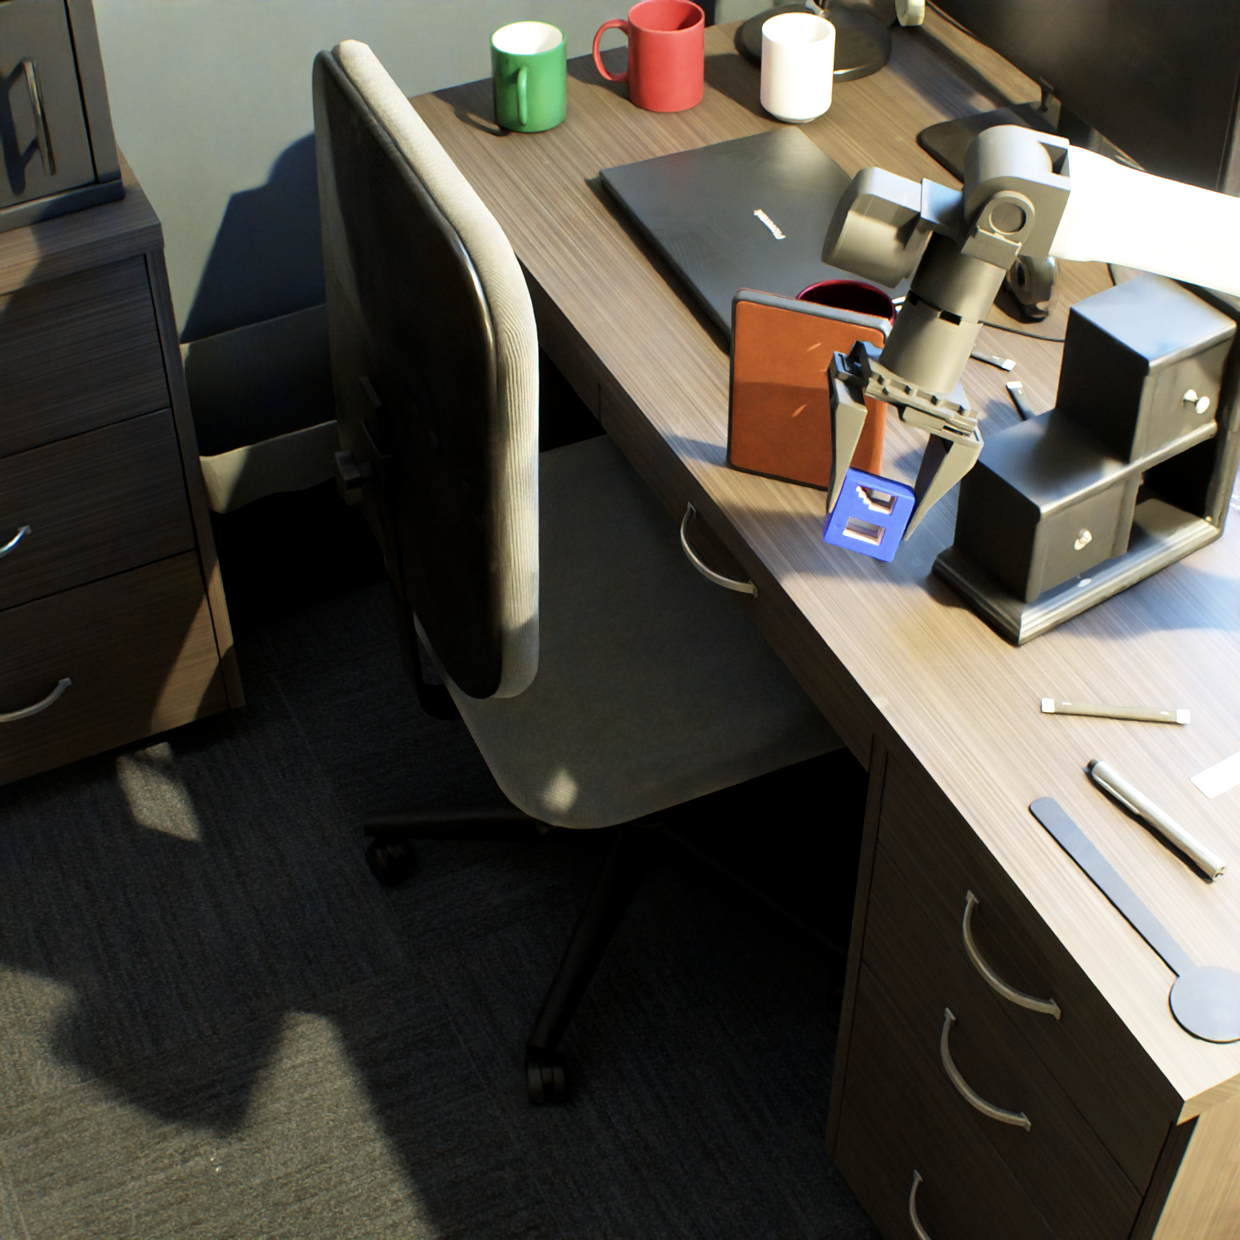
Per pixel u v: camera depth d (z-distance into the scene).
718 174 2.025
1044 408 1.786
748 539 1.660
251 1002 2.211
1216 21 1.721
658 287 1.919
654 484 1.869
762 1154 2.072
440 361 1.563
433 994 2.221
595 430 2.516
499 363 1.501
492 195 2.040
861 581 1.623
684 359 1.837
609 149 2.104
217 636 2.367
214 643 2.371
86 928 2.283
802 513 1.683
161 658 2.348
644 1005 2.211
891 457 1.736
